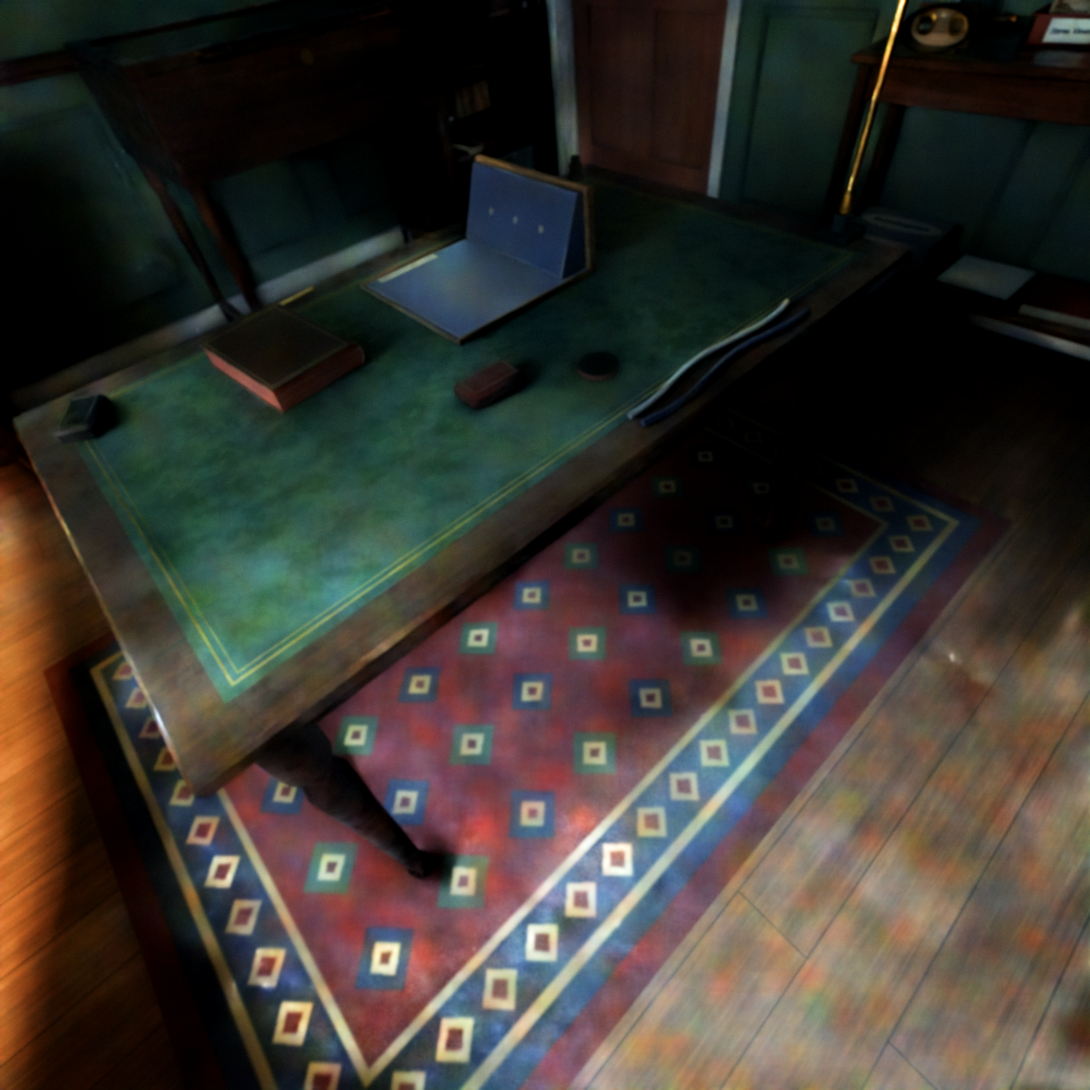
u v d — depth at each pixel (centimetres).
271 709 57.0
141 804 129.4
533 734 131.6
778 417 192.0
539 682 139.6
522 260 109.8
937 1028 94.9
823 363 117.3
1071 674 129.4
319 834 121.9
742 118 236.1
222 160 178.4
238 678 59.5
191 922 113.7
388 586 65.3
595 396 83.6
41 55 192.8
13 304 218.9
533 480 73.9
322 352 90.1
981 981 98.1
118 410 92.8
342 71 187.2
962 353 205.3
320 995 104.5
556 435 79.0
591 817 119.3
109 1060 102.2
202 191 180.1
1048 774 117.0
